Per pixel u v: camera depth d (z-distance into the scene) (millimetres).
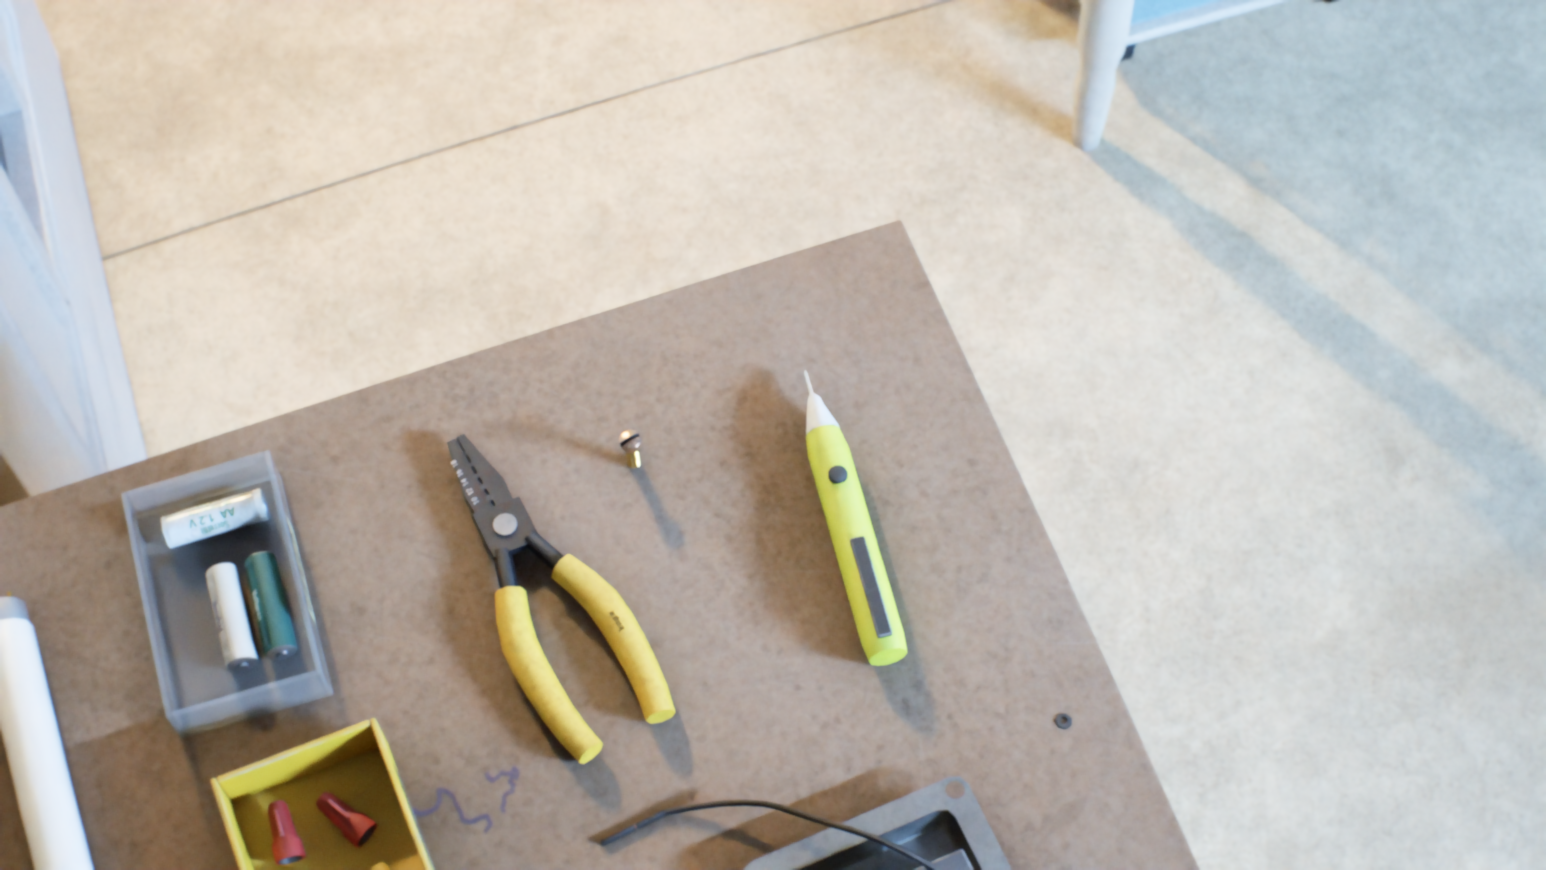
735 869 929
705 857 932
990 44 2263
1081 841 932
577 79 2250
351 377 2089
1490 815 1865
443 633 982
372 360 2097
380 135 2222
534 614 986
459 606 988
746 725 960
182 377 2092
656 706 950
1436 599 1962
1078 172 2186
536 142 2213
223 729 962
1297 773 1888
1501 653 1936
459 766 953
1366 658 1937
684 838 936
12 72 1819
